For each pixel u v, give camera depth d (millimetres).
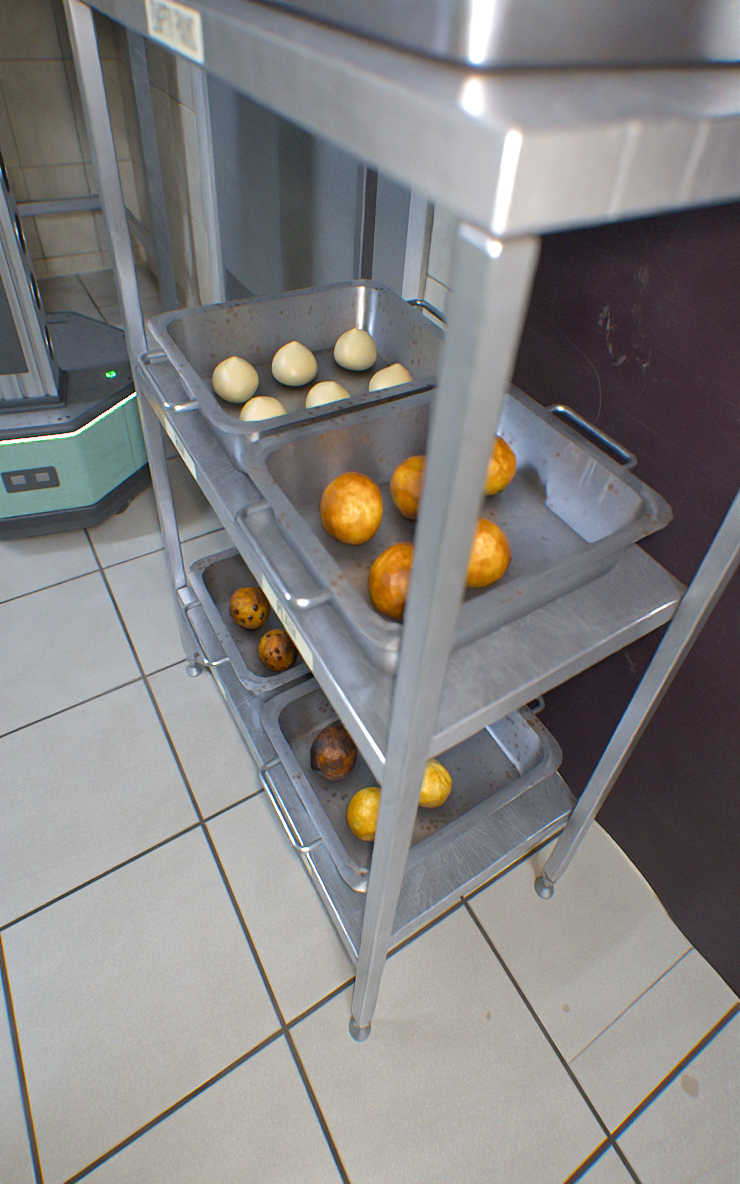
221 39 339
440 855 775
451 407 259
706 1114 793
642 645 838
